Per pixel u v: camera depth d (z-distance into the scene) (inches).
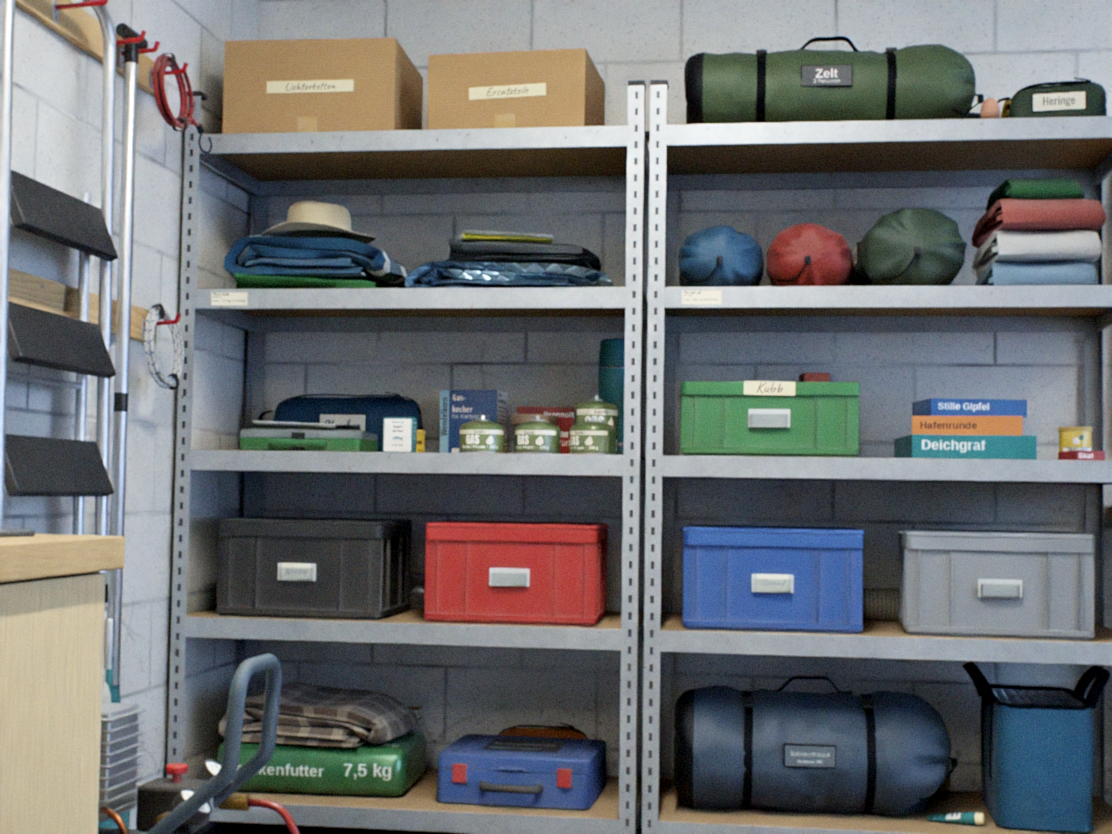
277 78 137.25
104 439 111.90
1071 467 123.36
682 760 128.61
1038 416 143.65
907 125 126.75
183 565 133.67
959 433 129.00
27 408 108.06
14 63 105.74
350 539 133.51
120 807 80.44
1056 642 122.79
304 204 139.60
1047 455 143.34
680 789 129.59
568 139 130.85
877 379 146.00
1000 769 125.94
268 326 153.78
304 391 154.17
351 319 152.57
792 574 127.76
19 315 99.41
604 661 148.30
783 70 129.31
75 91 115.22
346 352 153.76
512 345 151.33
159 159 131.49
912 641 124.42
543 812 129.38
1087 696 128.24
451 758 132.49
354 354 153.62
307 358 154.31
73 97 114.89
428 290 131.91
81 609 66.74
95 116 118.73
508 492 150.58
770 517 146.75
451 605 131.69
